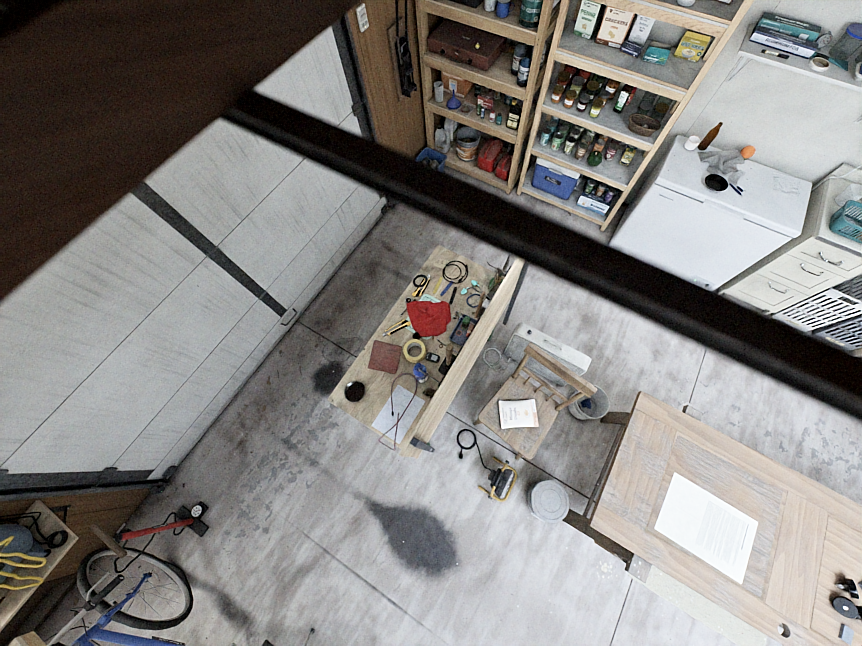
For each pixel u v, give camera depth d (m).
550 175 3.016
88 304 1.468
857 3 1.653
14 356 1.325
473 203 0.362
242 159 1.773
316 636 2.059
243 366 2.550
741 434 2.463
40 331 1.362
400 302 1.924
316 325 2.853
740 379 2.617
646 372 2.651
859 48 1.765
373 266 3.065
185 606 1.967
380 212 3.215
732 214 2.213
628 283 0.322
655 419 1.813
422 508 2.318
